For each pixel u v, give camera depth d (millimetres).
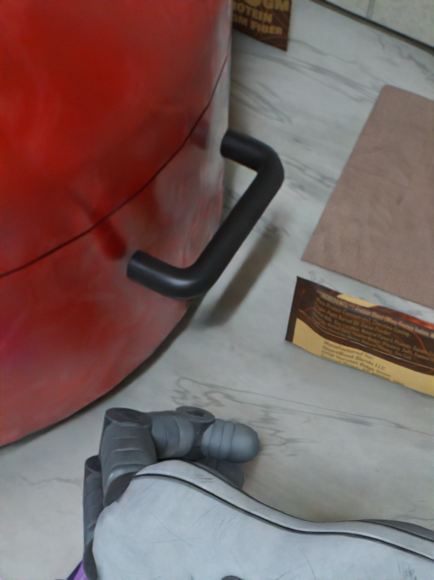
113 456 232
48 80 298
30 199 308
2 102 291
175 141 359
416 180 576
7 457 465
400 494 482
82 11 303
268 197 397
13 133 295
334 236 549
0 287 335
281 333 516
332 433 493
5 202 302
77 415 480
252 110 587
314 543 196
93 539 231
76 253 349
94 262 361
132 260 371
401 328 459
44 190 310
